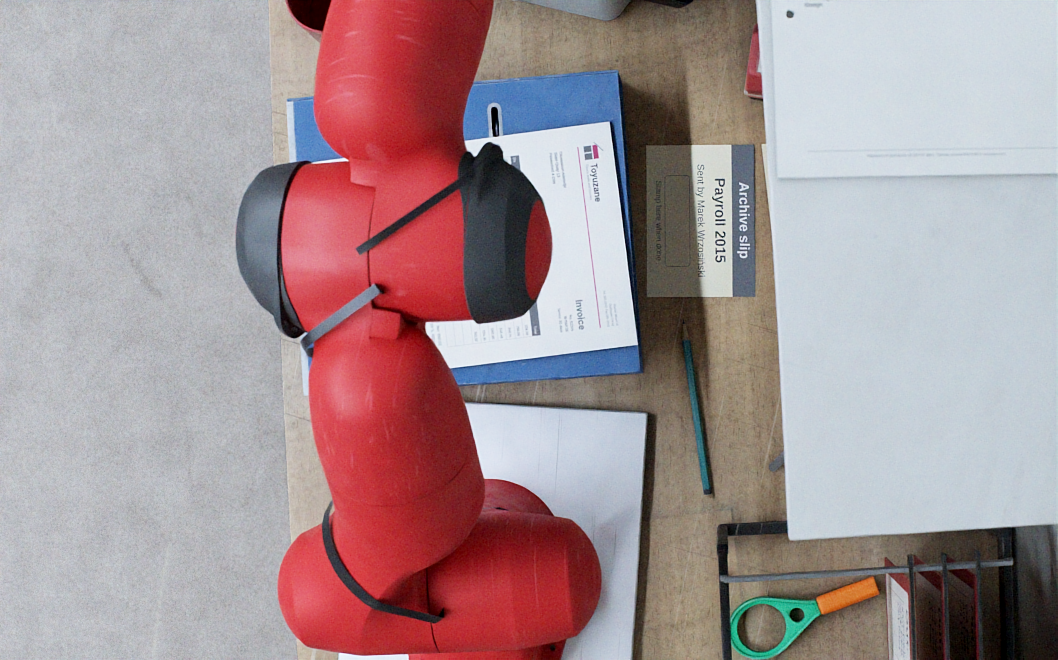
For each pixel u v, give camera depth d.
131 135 2.665
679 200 1.817
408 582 1.414
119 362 2.653
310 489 1.845
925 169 1.198
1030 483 1.186
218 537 2.627
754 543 1.797
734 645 1.782
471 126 1.767
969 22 1.199
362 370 1.238
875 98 1.204
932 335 1.197
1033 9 1.195
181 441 2.639
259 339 2.633
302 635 1.456
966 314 1.195
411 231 1.229
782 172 1.208
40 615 2.651
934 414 1.195
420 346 1.256
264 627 2.615
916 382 1.197
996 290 1.194
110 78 2.673
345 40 1.221
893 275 1.201
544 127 1.759
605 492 1.802
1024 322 1.191
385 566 1.362
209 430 2.635
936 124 1.199
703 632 1.798
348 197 1.244
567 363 1.748
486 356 1.751
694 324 1.812
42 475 2.659
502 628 1.429
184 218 2.652
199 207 2.650
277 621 2.613
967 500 1.190
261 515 2.622
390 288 1.242
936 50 1.201
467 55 1.244
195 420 2.638
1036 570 1.666
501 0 1.845
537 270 1.248
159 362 2.647
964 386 1.193
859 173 1.203
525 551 1.428
